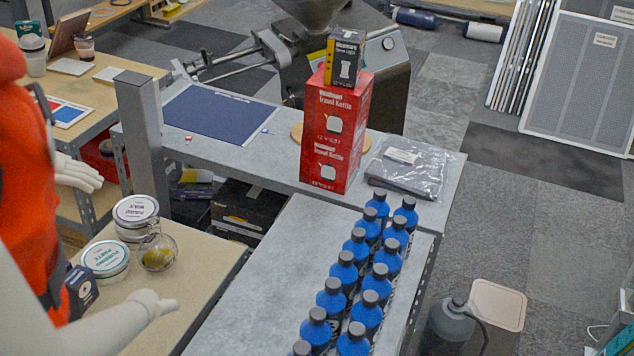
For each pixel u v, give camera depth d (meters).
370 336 1.166
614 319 2.145
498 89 3.904
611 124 3.530
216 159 1.810
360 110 1.538
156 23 4.729
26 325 0.452
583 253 2.802
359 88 1.506
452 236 2.845
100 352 0.553
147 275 1.395
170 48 4.421
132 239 1.431
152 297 0.777
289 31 2.562
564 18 3.569
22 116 0.537
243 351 1.235
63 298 0.738
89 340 0.544
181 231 1.529
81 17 2.177
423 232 1.588
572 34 3.562
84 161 2.244
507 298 2.189
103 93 2.067
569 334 2.386
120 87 1.641
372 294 1.135
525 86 3.848
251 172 1.765
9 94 0.545
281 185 1.741
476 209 3.033
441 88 4.157
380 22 2.535
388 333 1.298
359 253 1.292
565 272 2.687
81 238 2.408
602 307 2.519
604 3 3.506
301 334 1.111
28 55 2.087
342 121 1.538
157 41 4.510
